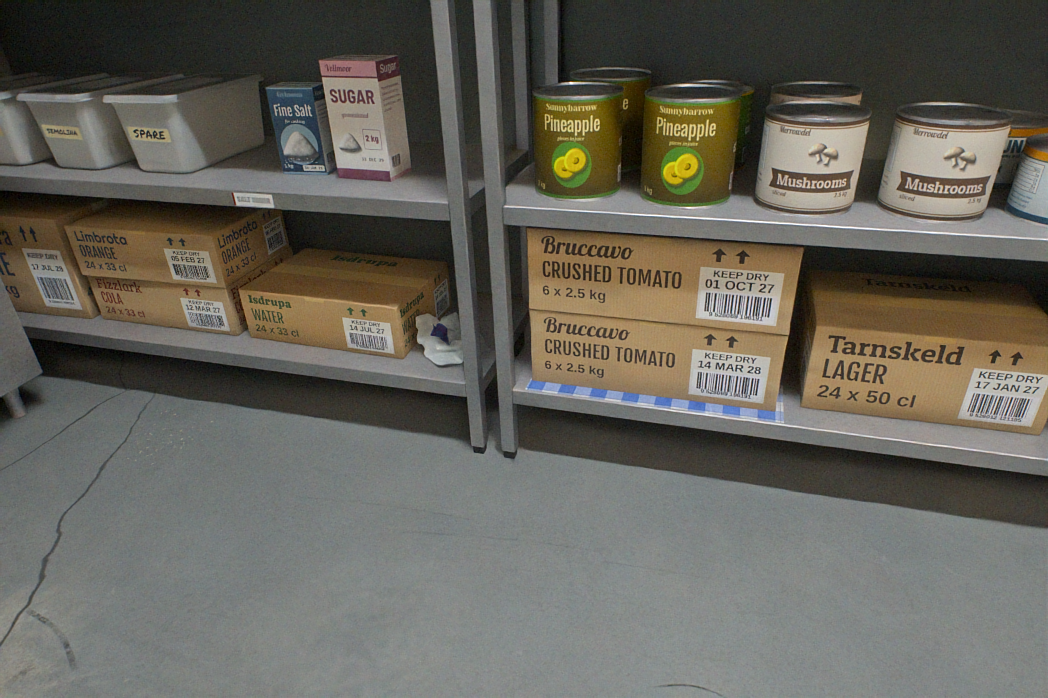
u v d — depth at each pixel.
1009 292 1.322
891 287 1.356
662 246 1.205
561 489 1.404
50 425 1.656
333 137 1.354
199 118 1.448
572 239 1.246
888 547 1.243
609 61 1.471
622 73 1.364
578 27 1.455
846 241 1.079
